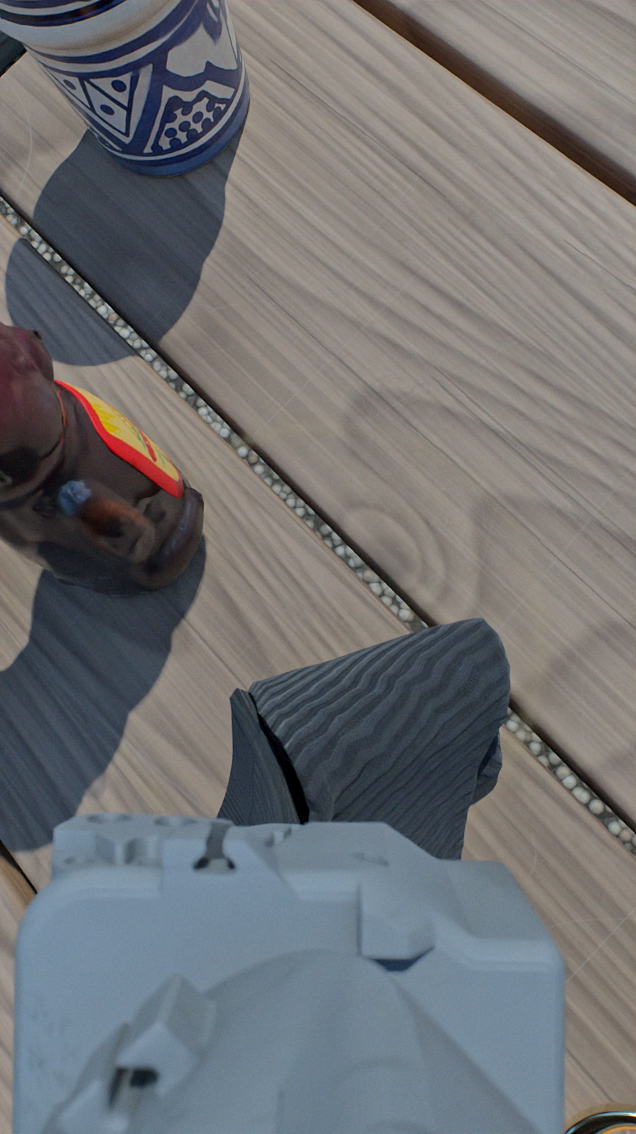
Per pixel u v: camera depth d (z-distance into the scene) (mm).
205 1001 86
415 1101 58
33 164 359
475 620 264
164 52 287
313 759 205
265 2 352
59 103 363
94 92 297
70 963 105
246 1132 66
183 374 327
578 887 257
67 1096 105
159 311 331
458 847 256
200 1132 68
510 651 277
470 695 238
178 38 286
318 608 292
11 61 1371
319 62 340
